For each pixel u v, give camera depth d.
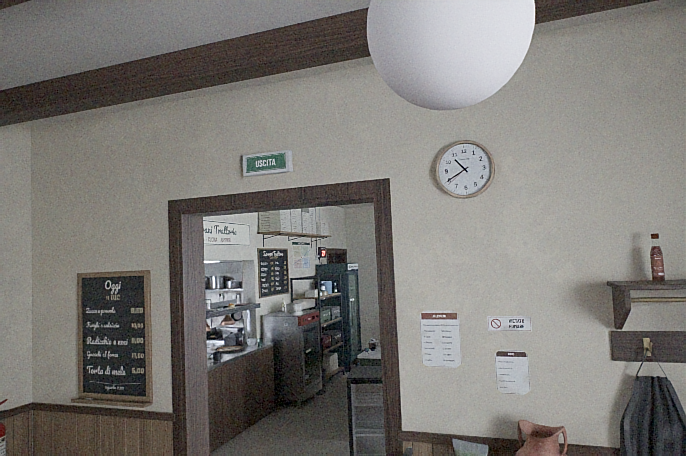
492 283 2.420
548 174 2.353
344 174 2.712
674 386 2.144
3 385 3.264
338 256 10.003
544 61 2.380
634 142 2.234
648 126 2.217
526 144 2.392
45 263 3.458
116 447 3.177
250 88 2.941
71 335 3.348
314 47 2.148
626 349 2.192
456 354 2.465
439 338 2.497
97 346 3.247
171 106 3.137
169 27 2.176
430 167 2.549
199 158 3.047
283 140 2.851
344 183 2.697
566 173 2.326
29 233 3.502
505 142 2.426
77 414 3.302
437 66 0.675
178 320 3.038
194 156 3.061
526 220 2.378
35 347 3.457
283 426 5.669
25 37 2.213
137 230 3.191
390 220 2.599
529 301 2.359
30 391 3.439
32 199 3.527
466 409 2.439
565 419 2.285
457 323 2.469
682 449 2.071
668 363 2.155
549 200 2.346
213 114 3.025
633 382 2.197
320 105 2.779
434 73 0.684
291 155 2.812
